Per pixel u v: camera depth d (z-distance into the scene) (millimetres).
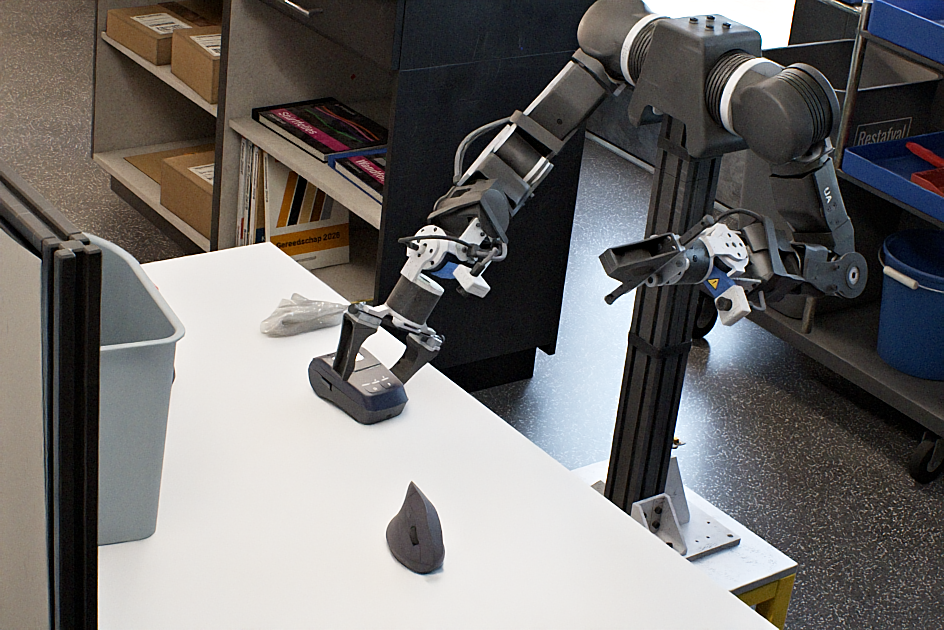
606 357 4248
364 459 2257
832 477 3847
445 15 3532
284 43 4148
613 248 2065
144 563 2003
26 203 1242
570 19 3722
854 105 3856
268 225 4154
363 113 4263
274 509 2132
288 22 4131
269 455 2241
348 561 2051
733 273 2173
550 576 2066
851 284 2309
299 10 3665
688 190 2399
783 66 4204
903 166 3956
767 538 3601
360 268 4288
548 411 3983
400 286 2333
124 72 4721
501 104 3708
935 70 4295
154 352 1918
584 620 1994
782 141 2221
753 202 4225
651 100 2376
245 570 2013
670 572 2098
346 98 4314
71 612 1281
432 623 1960
